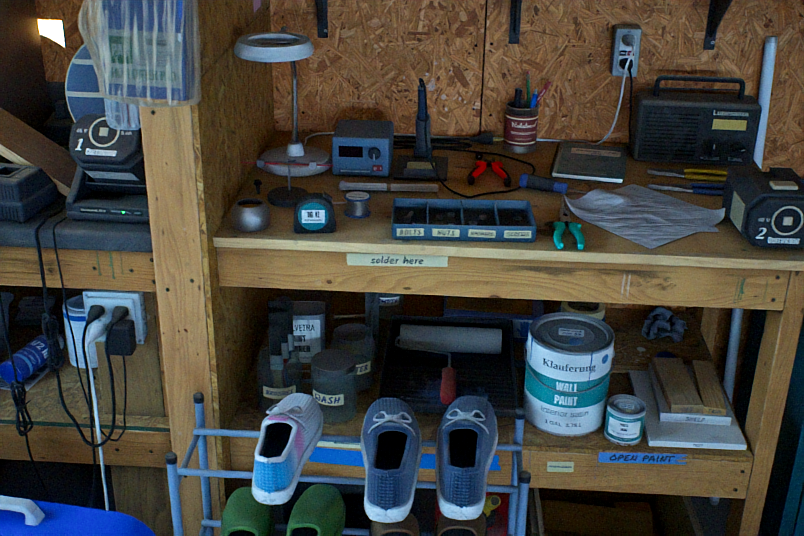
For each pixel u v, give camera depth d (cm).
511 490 175.9
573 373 197.6
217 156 185.0
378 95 235.8
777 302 184.1
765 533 232.1
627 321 248.5
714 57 227.1
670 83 230.2
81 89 211.3
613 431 201.2
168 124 171.1
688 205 200.8
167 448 206.7
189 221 178.5
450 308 238.8
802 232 180.1
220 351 194.0
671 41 226.2
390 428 172.9
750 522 205.1
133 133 180.7
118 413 208.5
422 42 229.9
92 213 187.4
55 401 212.5
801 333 213.8
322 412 190.7
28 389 216.5
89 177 192.7
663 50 227.2
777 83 228.6
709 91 230.4
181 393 193.9
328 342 236.8
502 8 225.6
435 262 185.1
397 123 238.4
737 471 200.1
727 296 184.2
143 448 207.1
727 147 220.8
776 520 224.8
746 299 184.2
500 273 185.2
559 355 196.7
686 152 222.1
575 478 203.3
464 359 230.0
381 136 210.7
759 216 179.0
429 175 211.5
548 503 254.6
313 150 221.1
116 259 189.1
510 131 227.5
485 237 183.2
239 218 185.2
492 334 229.7
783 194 179.5
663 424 206.1
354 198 192.1
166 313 186.7
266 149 228.3
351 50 231.8
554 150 230.9
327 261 186.5
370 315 235.9
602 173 214.2
